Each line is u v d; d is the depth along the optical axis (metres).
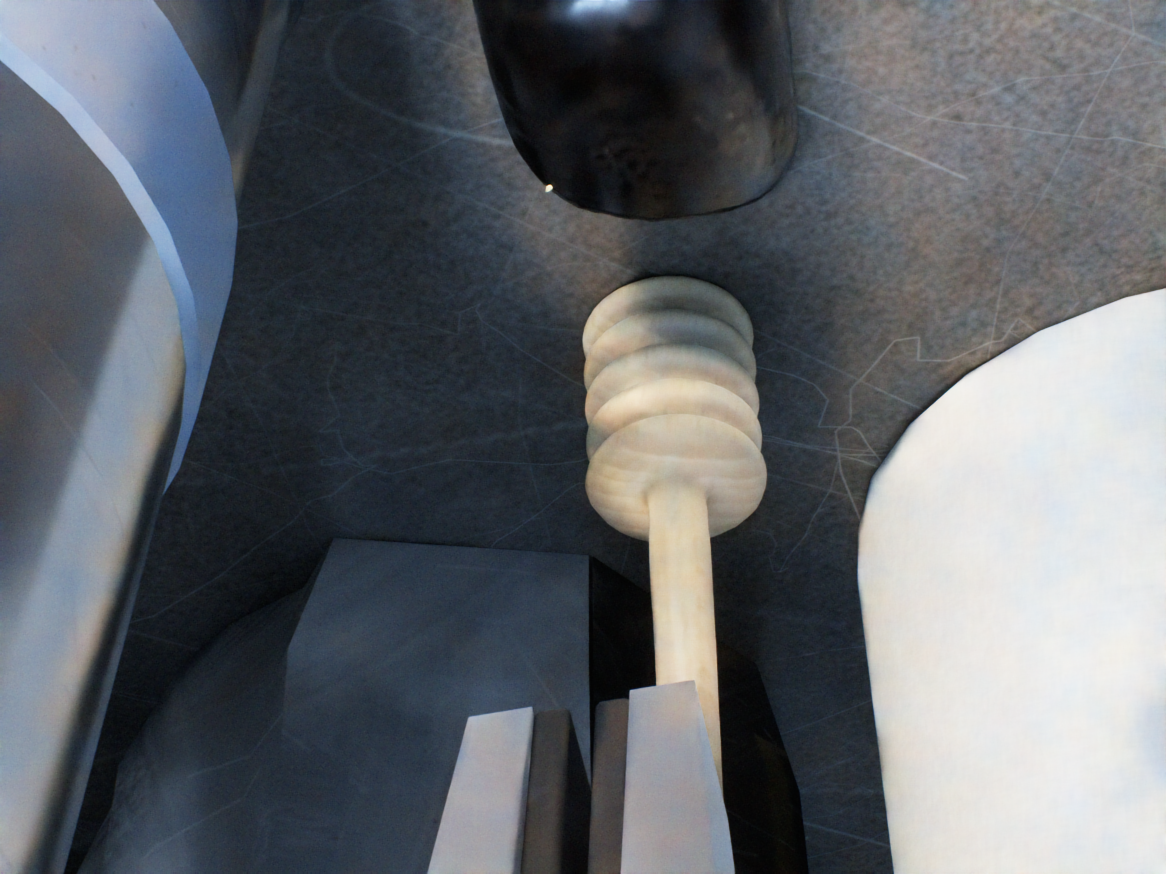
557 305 0.278
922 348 0.284
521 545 0.311
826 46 0.250
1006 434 0.276
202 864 0.288
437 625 0.301
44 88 0.167
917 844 0.265
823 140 0.260
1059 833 0.241
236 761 0.296
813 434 0.295
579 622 0.305
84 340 0.164
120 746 0.344
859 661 0.331
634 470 0.261
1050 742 0.248
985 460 0.276
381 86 0.253
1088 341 0.276
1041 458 0.270
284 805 0.279
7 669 0.148
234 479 0.300
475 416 0.292
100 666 0.165
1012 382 0.280
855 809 0.359
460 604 0.303
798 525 0.309
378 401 0.290
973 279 0.276
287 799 0.280
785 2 0.241
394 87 0.253
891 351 0.285
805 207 0.267
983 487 0.274
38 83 0.166
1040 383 0.276
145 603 0.319
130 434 0.170
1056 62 0.252
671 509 0.258
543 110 0.224
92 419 0.163
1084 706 0.247
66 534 0.157
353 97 0.254
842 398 0.291
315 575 0.307
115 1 0.176
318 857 0.275
